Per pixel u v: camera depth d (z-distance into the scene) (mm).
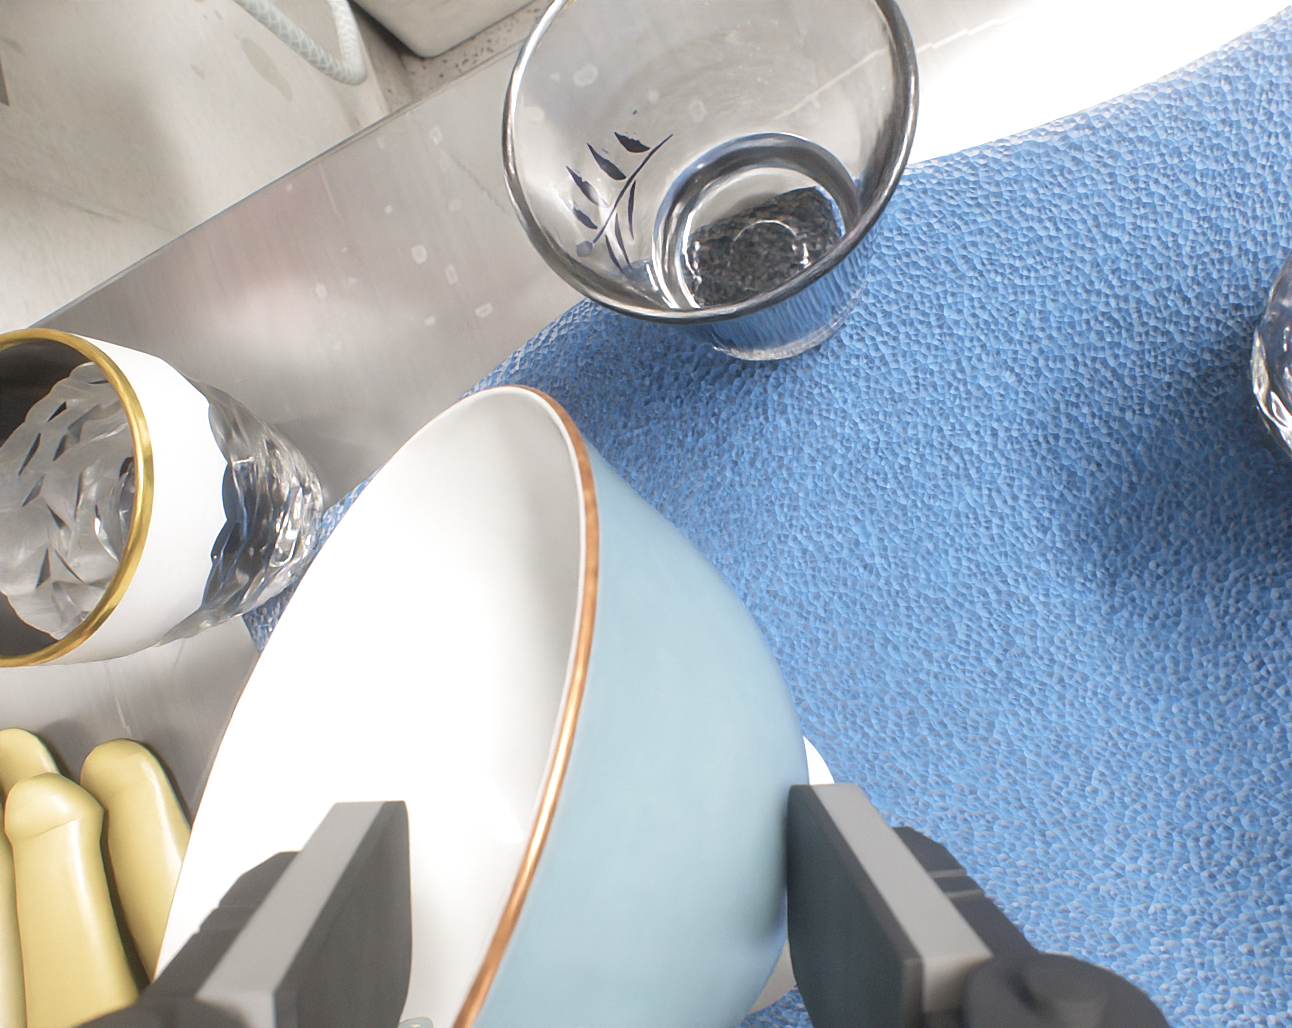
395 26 1120
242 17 795
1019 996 56
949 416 157
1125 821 147
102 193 518
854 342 161
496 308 180
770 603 162
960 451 156
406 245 185
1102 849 147
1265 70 147
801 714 160
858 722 158
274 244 193
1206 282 148
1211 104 149
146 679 194
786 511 163
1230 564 145
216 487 143
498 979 67
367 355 186
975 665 154
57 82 522
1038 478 153
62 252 469
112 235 512
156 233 552
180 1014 55
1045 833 149
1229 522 146
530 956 69
